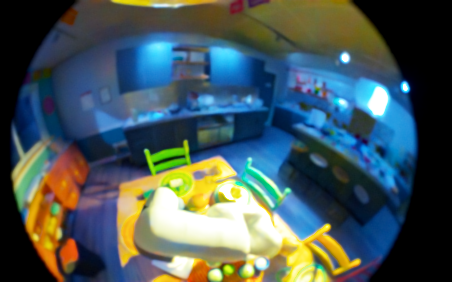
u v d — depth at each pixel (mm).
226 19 1068
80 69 872
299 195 1545
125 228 492
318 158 1364
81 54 708
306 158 1838
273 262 380
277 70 3096
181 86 2182
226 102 2904
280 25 920
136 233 111
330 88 2214
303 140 1832
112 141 1967
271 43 1739
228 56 1955
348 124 1995
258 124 3011
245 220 229
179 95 2267
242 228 173
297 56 2010
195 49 1707
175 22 1088
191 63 1866
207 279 331
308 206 1338
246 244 151
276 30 1114
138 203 672
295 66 2916
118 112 1790
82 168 1407
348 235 663
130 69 1318
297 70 2799
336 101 2037
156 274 316
